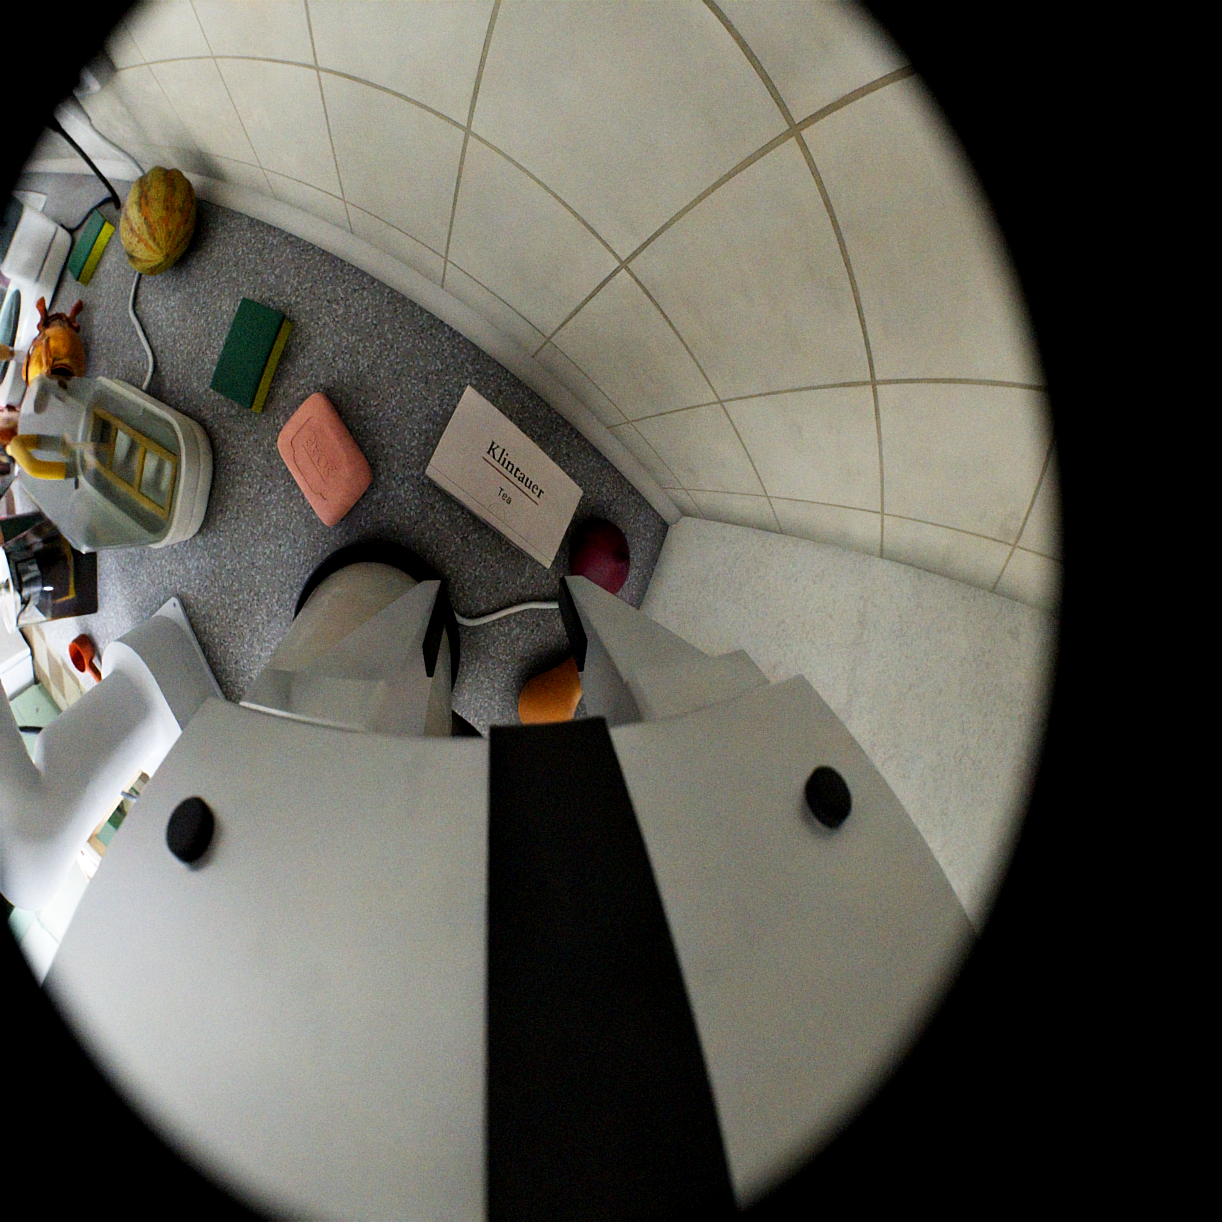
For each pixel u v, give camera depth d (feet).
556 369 0.863
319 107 0.263
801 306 0.240
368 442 0.840
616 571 0.917
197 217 0.456
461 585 1.000
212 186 0.420
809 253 0.176
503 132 0.288
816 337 0.251
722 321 0.376
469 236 0.534
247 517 0.747
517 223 0.452
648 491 1.131
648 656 0.193
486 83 0.219
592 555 0.934
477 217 0.475
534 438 0.996
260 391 0.666
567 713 0.967
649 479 1.099
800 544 0.653
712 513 0.978
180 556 0.669
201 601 0.718
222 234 0.523
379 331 0.790
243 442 0.707
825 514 0.494
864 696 0.359
